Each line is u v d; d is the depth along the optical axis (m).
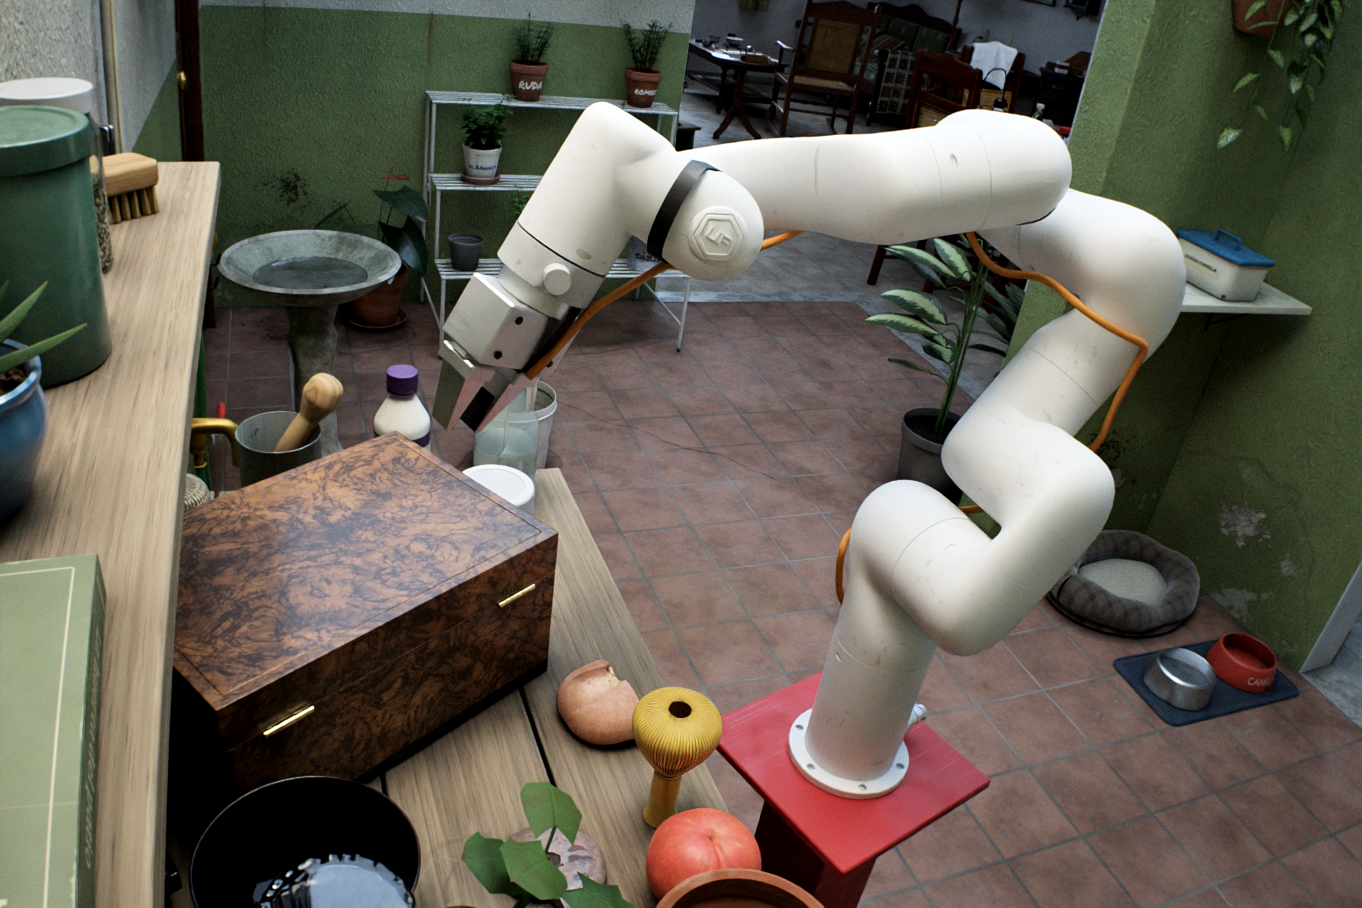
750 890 0.630
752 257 0.704
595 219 0.681
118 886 0.263
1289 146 2.153
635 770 0.843
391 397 1.052
